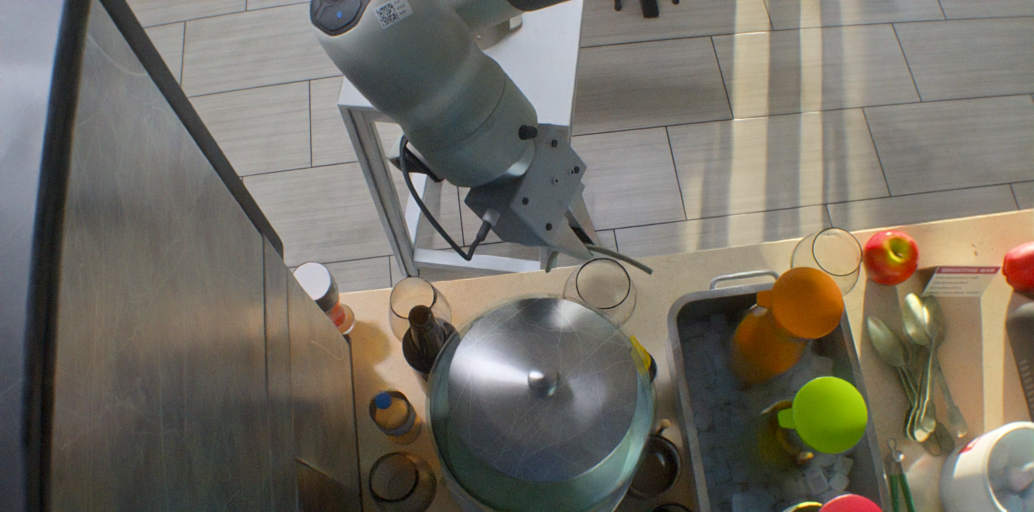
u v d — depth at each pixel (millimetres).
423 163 656
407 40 547
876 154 2337
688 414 1033
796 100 2404
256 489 629
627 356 701
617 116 2394
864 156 2335
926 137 2355
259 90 2455
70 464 352
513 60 1451
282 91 2451
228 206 653
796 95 2411
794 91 2416
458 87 583
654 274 1212
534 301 719
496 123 609
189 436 506
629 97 2416
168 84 552
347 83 1443
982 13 2519
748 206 2285
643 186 2313
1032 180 2299
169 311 502
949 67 2443
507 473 669
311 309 921
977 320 1173
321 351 946
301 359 843
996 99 2400
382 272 2239
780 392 1137
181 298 525
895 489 1068
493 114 605
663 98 2413
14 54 397
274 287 770
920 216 2264
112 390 407
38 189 368
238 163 2368
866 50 2467
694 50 2472
